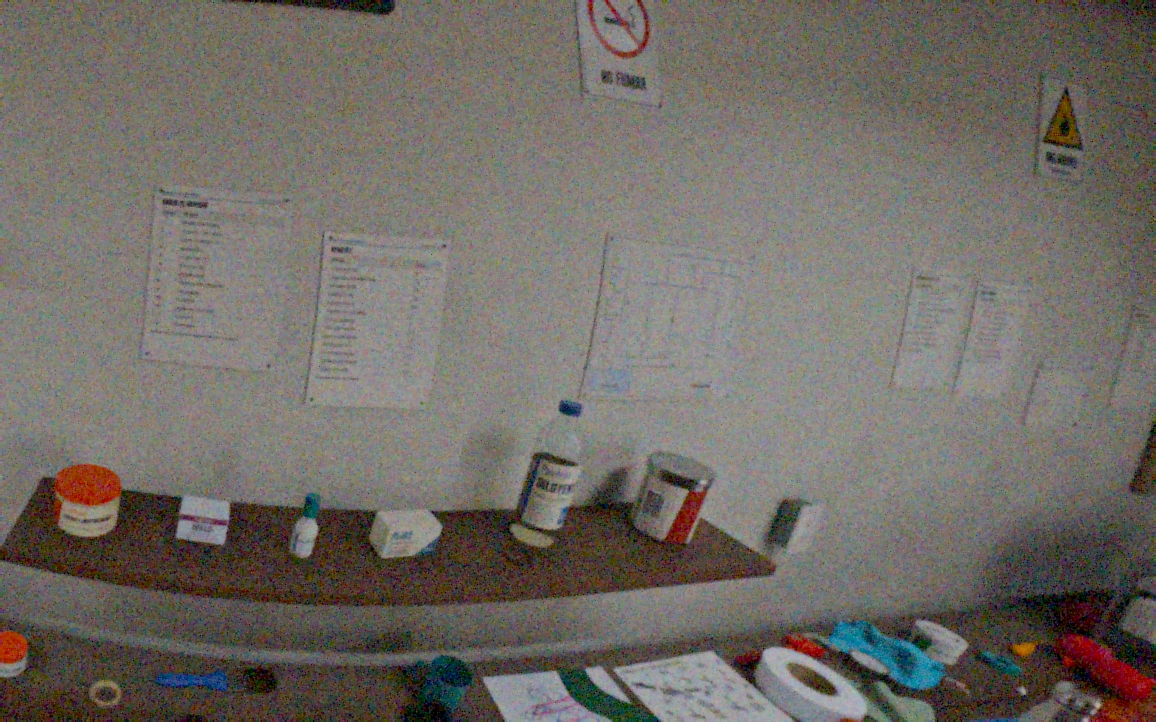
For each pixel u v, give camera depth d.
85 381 0.802
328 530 0.659
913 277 0.379
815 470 0.456
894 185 0.388
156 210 0.756
